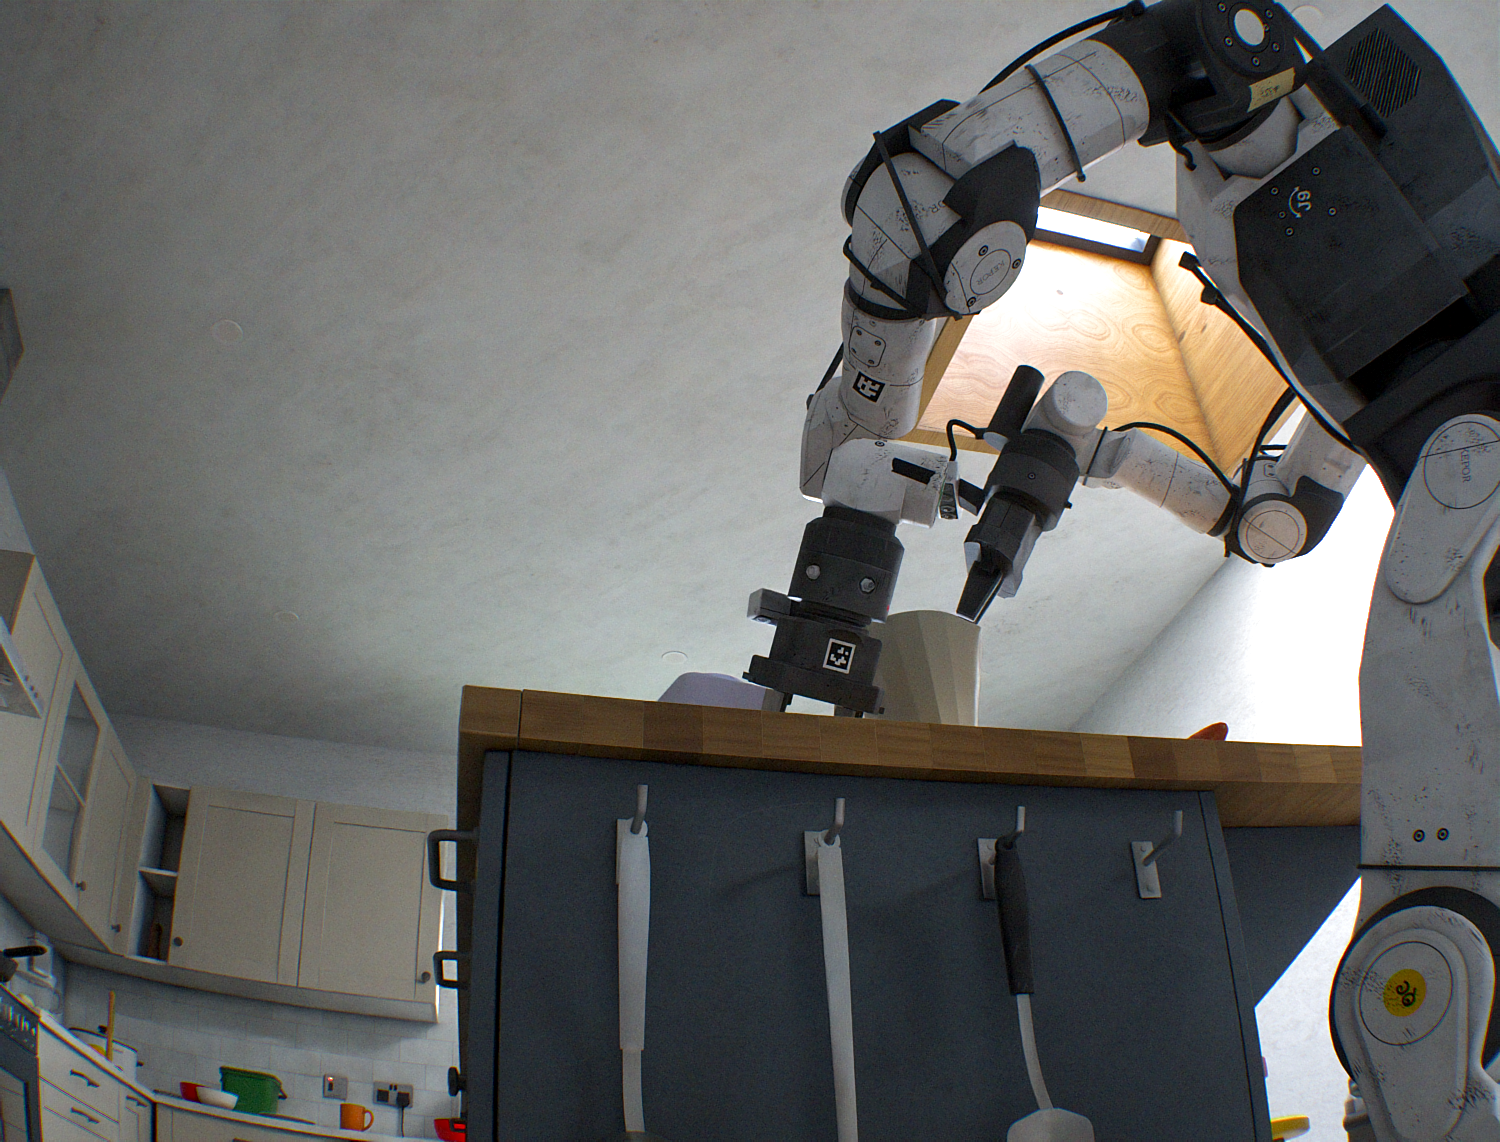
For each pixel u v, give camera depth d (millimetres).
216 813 3926
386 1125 3750
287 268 2549
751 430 3131
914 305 829
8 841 2619
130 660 3980
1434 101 788
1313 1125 2824
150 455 3048
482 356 2846
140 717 4349
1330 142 833
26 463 3016
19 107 1994
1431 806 681
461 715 838
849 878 865
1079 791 958
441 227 2499
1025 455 1229
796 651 986
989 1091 793
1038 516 1231
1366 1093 599
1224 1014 869
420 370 2870
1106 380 3460
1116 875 921
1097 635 4098
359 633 3877
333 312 2680
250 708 4303
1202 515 1259
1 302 2413
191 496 3215
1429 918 616
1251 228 880
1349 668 3063
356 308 2677
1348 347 811
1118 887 915
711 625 3923
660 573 3661
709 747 875
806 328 2830
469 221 2493
